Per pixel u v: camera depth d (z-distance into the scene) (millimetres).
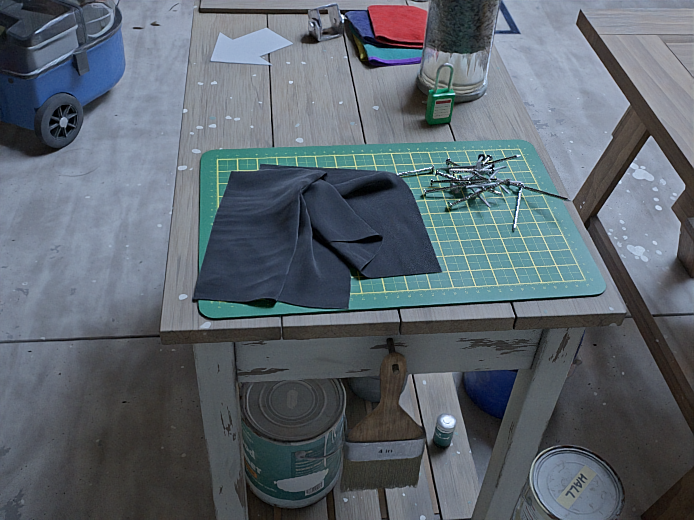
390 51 1211
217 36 1245
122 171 2272
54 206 2140
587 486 1370
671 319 1940
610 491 1365
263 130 1054
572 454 1418
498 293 841
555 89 2750
